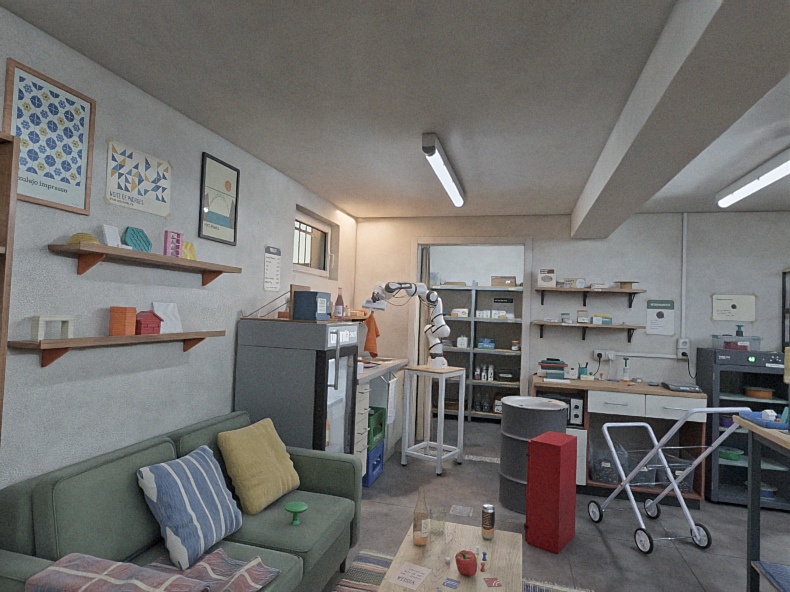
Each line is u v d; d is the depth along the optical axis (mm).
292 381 2717
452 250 6544
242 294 2905
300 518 2108
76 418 1837
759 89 1437
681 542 2958
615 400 3602
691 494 3488
